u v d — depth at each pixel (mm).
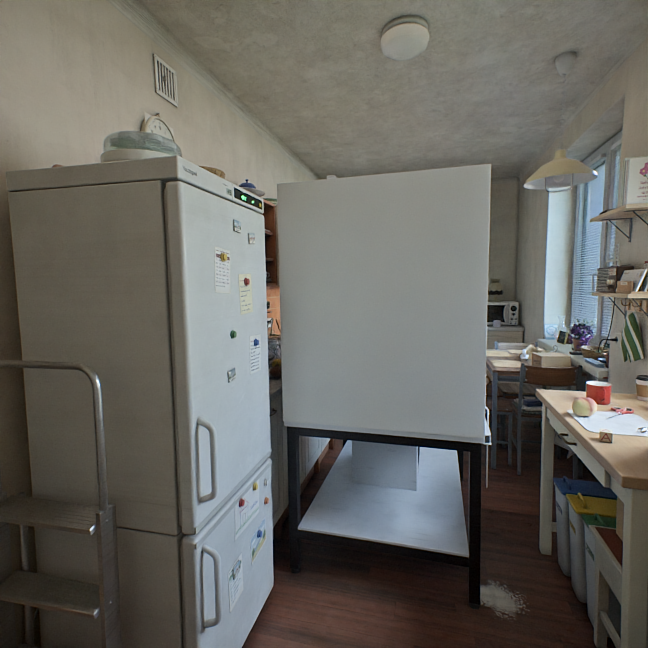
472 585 1765
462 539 1860
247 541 1574
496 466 3114
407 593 1860
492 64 2509
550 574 1977
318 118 3244
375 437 1822
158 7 1964
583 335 3117
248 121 3112
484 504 2587
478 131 3593
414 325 1715
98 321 1246
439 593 1859
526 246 4725
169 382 1202
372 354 1775
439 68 2538
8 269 1367
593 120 2839
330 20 2065
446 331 1682
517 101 3024
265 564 1750
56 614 1394
